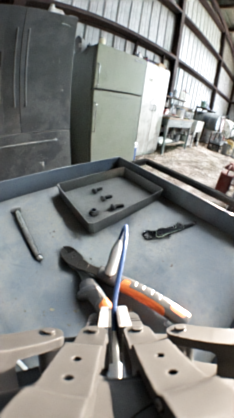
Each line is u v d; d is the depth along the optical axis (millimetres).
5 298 121
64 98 1227
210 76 5363
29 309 121
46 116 1185
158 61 3221
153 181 398
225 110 8397
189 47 3747
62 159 1468
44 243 211
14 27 669
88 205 309
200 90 5215
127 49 2556
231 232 273
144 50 2817
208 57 4704
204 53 4423
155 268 203
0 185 260
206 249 241
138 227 277
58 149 1395
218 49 5042
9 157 1088
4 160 1064
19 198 294
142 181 403
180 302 157
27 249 193
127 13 2129
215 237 269
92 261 201
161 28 2796
